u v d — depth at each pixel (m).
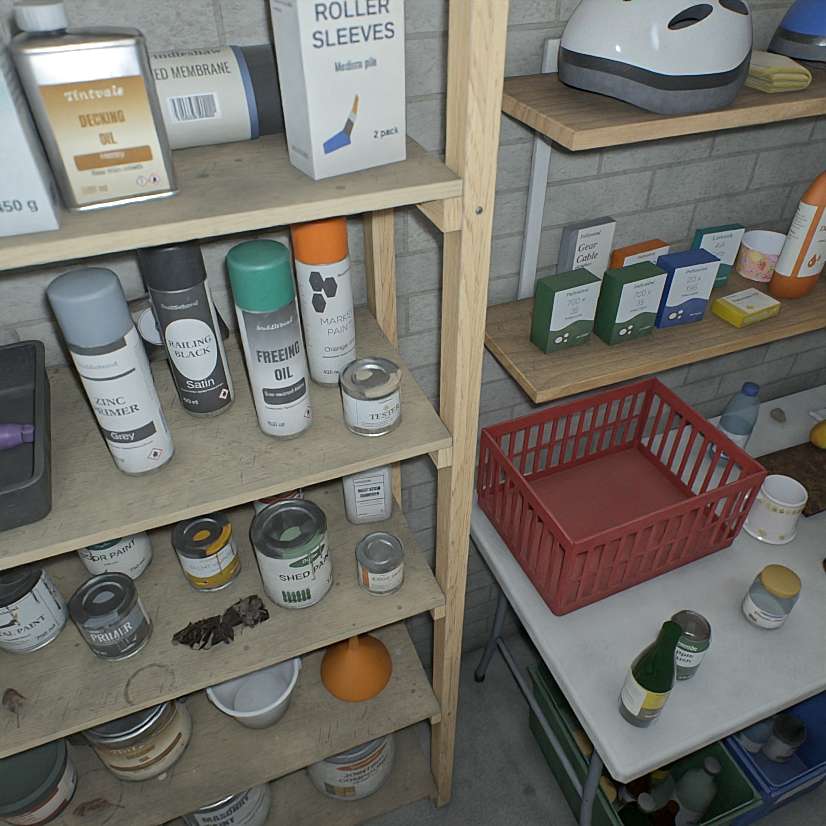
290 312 0.710
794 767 1.644
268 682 1.297
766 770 1.639
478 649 1.900
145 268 0.715
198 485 0.751
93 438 0.814
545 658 1.101
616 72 0.740
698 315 1.081
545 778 1.630
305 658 1.341
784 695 1.032
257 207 0.561
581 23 0.743
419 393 0.880
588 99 0.813
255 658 0.953
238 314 0.708
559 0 0.883
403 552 1.013
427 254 1.045
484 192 0.625
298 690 1.289
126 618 0.916
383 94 0.599
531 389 0.958
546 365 0.996
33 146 0.502
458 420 0.800
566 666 1.069
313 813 1.464
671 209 1.176
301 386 0.775
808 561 1.227
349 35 0.554
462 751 1.681
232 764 1.184
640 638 1.107
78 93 0.505
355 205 0.585
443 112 0.917
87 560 1.015
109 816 1.120
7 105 0.468
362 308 1.050
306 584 0.985
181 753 1.191
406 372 0.916
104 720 0.896
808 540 1.265
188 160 0.651
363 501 1.108
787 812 1.569
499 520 1.302
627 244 1.187
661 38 0.720
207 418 0.842
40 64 0.485
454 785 1.619
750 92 0.834
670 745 0.972
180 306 0.737
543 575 1.200
